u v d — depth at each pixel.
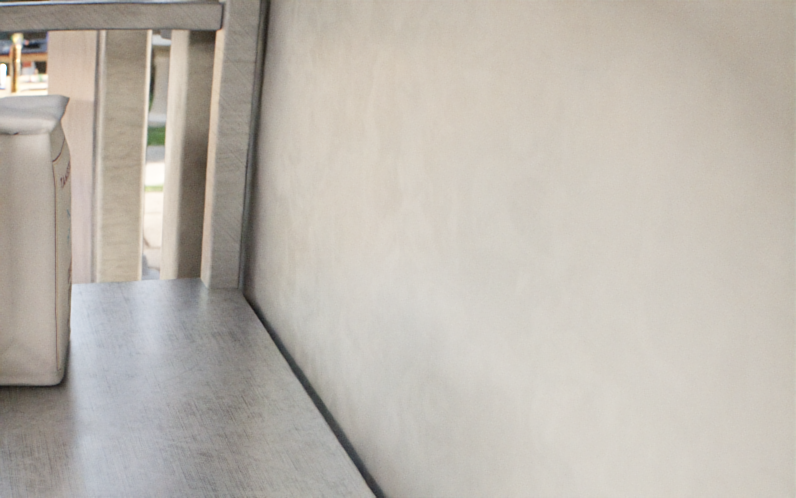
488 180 0.403
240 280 0.777
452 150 0.429
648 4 0.291
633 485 0.333
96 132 0.820
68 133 1.120
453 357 0.450
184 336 0.668
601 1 0.314
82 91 0.916
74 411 0.570
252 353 0.656
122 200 0.832
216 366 0.635
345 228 0.558
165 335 0.666
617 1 0.306
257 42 0.653
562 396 0.369
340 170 0.557
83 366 0.617
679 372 0.304
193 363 0.635
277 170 0.665
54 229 0.538
